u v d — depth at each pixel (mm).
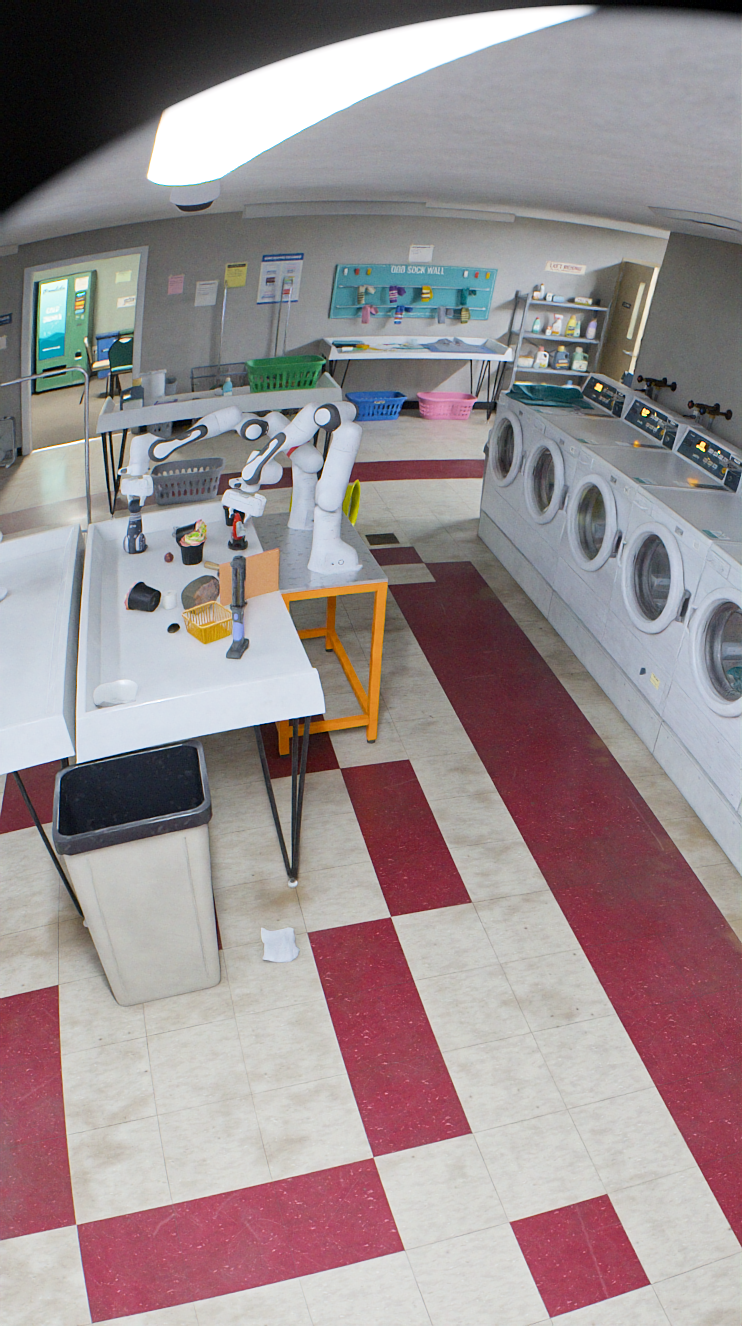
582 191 1724
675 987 3178
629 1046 2970
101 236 4718
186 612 2582
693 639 3467
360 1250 2332
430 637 4453
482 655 4412
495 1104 2724
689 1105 2866
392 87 438
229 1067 2599
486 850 3439
